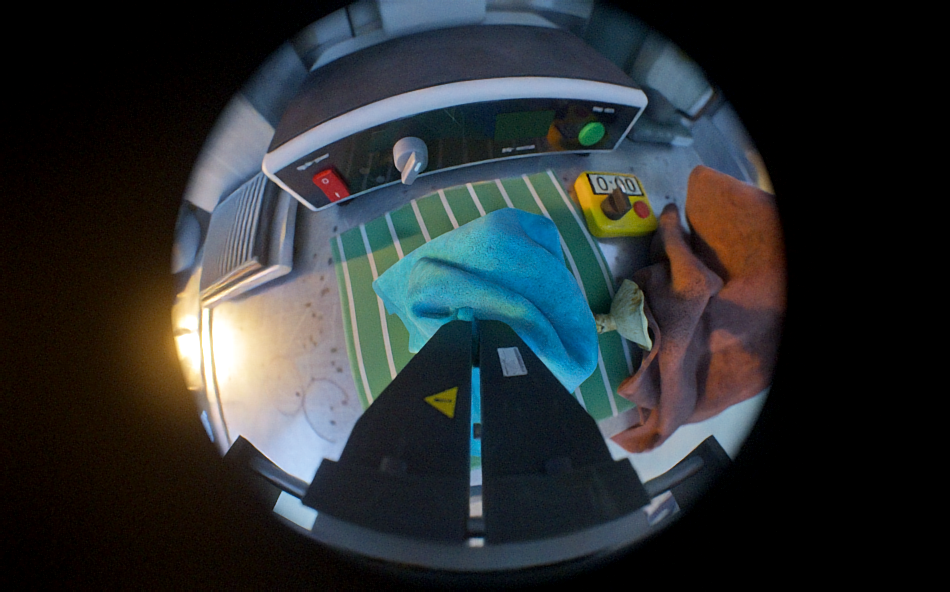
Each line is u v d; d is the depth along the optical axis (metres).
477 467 0.136
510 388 0.060
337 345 0.159
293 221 0.169
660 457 0.797
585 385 0.150
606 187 0.168
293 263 0.176
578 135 0.150
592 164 0.199
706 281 0.098
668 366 0.110
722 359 0.108
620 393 0.133
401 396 0.056
